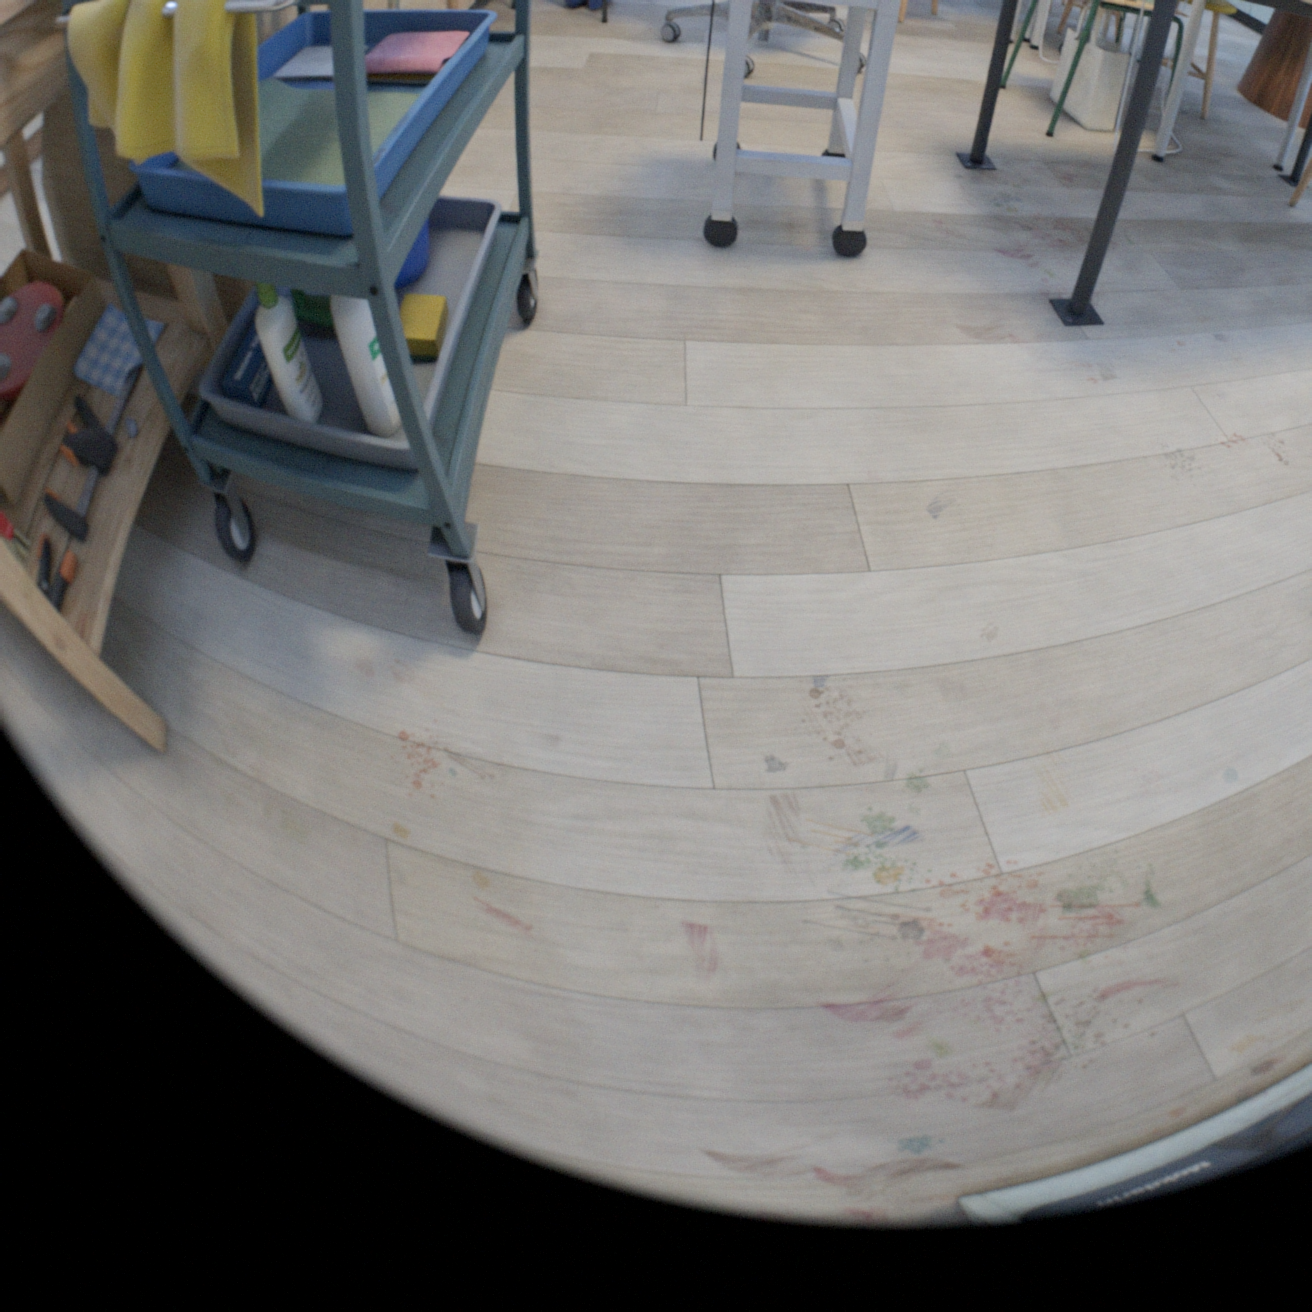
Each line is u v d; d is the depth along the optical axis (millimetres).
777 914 430
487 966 223
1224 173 2461
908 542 990
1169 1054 189
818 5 2956
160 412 542
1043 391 1341
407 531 773
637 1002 256
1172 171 2392
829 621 844
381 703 513
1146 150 2501
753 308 1426
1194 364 1469
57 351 421
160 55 327
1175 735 699
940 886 496
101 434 416
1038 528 1042
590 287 1378
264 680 430
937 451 1168
